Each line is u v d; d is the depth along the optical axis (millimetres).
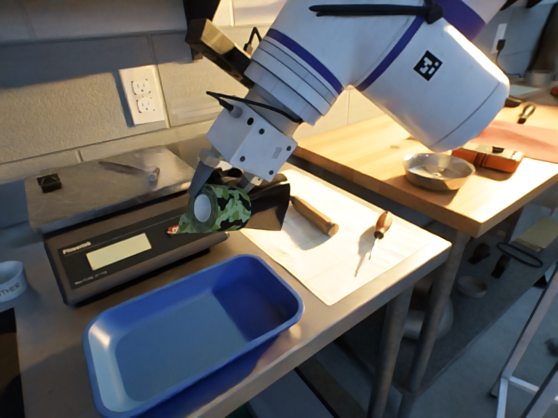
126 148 761
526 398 1227
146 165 656
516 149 911
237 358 397
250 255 512
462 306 1325
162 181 591
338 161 891
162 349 408
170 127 801
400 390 1067
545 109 1230
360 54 316
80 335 435
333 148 973
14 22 570
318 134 1085
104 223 528
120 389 365
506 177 774
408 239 584
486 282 1433
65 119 670
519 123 1095
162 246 534
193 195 369
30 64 604
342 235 601
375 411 852
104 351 402
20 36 581
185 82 778
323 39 301
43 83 626
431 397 1243
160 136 796
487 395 1241
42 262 568
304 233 611
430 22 301
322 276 510
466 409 1202
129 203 544
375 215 654
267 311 454
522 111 1164
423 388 1050
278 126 345
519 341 1065
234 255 565
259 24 826
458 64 311
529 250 1604
